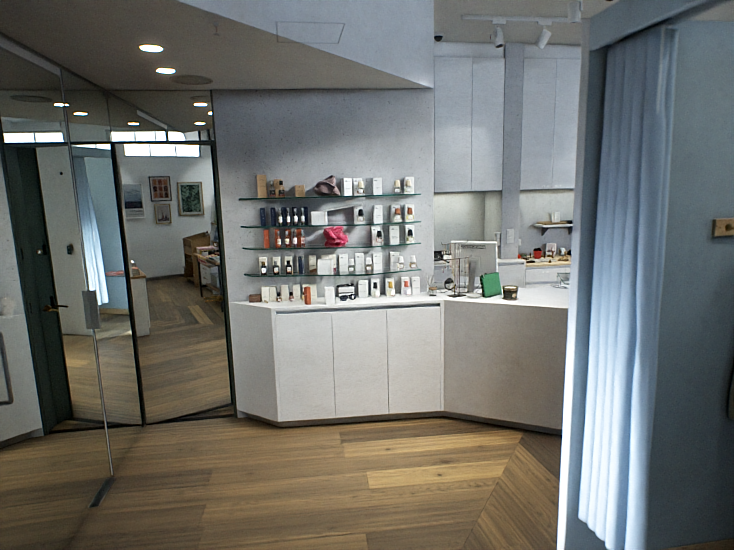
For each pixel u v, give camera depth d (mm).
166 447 3416
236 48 2438
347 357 3564
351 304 3498
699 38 1853
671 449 2159
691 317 2059
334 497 2813
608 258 1813
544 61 4980
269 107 3463
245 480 3001
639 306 1641
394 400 3658
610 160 1777
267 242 3547
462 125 4954
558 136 5140
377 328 3548
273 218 3523
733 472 2237
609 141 1778
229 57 2598
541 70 4991
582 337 1991
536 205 5731
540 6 3920
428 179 3676
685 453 2175
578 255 1929
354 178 3546
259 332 3548
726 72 1895
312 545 2439
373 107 3542
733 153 1959
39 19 1965
